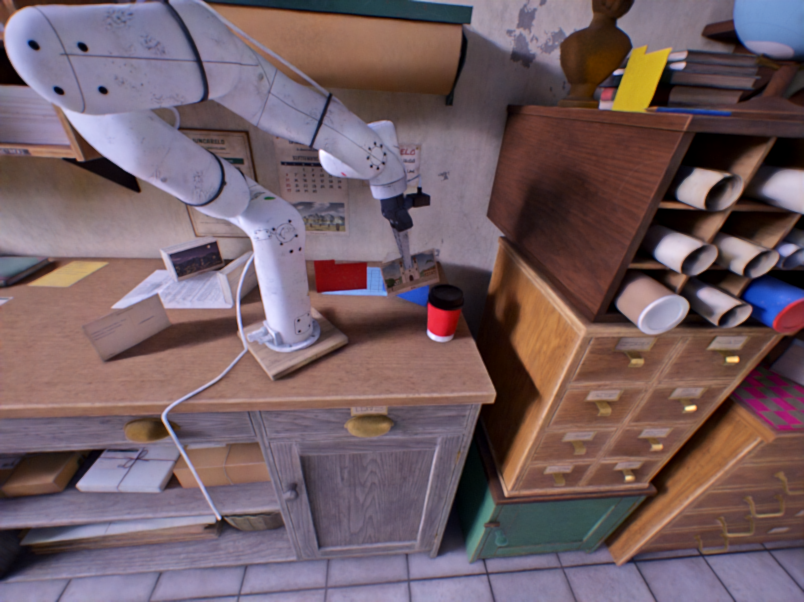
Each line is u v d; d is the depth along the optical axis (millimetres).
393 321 827
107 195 944
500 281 928
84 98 307
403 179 645
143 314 701
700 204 425
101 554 1030
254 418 645
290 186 968
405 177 668
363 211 1032
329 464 772
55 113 656
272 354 675
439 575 1103
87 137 396
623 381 652
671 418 742
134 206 967
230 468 869
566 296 637
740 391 792
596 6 615
